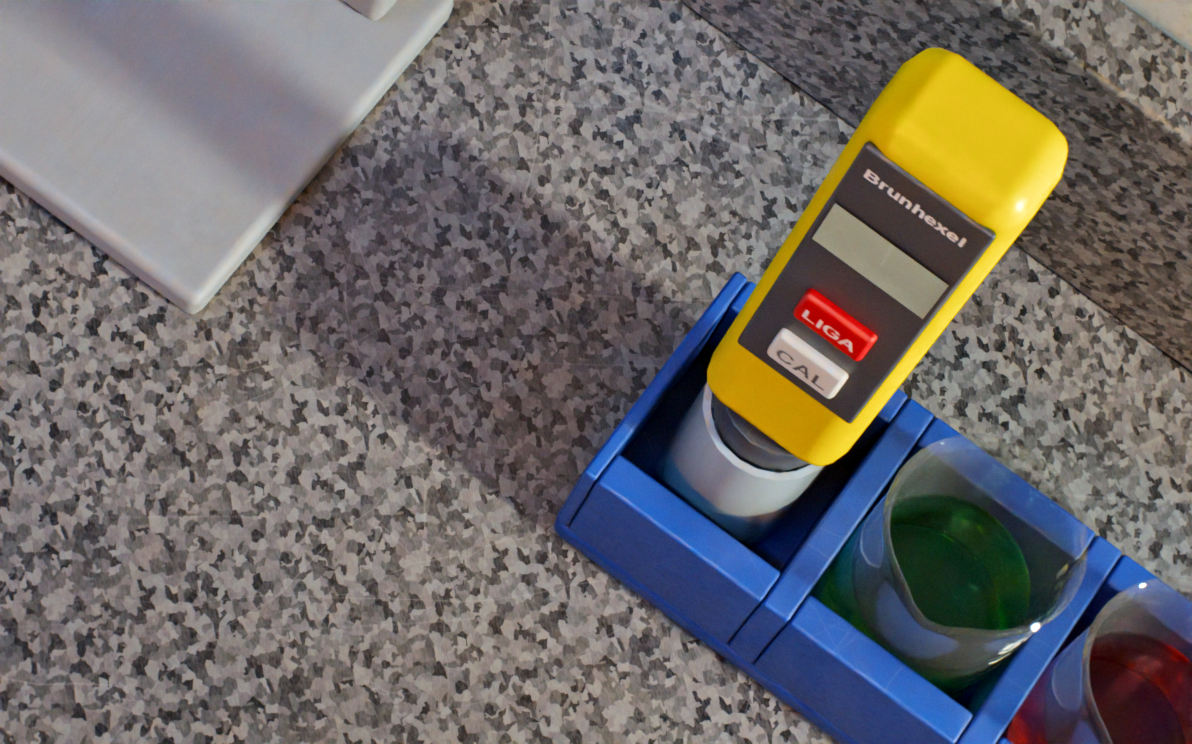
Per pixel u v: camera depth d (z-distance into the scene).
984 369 0.810
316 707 0.748
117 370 0.766
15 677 0.737
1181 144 0.752
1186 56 0.757
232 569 0.755
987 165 0.602
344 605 0.757
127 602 0.748
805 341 0.673
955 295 0.632
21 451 0.755
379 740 0.748
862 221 0.627
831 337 0.662
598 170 0.808
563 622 0.766
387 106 0.803
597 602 0.769
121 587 0.748
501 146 0.805
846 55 0.803
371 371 0.778
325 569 0.759
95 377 0.765
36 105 0.774
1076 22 0.755
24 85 0.775
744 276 0.761
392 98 0.804
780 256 0.663
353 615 0.757
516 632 0.763
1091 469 0.806
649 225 0.806
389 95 0.804
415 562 0.764
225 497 0.761
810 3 0.795
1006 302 0.817
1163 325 0.811
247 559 0.756
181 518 0.757
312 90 0.789
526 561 0.769
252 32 0.792
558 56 0.817
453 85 0.808
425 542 0.766
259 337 0.776
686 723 0.763
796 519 0.778
